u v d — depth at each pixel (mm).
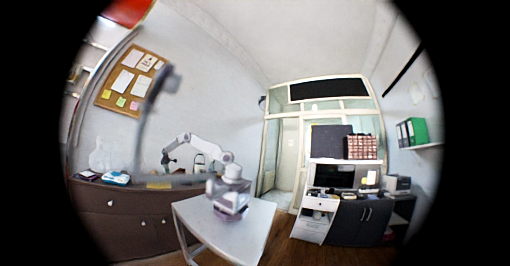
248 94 1693
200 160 942
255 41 1091
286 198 1956
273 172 2419
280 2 364
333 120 3336
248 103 1694
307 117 1547
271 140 2564
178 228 271
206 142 489
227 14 585
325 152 1180
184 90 754
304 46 969
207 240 187
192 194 559
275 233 801
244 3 427
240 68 1477
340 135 1078
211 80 1023
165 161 458
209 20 626
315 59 1140
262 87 2173
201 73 888
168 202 383
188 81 773
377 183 388
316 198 709
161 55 434
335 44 658
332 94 1256
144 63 315
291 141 2818
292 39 914
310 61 1231
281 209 1452
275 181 2688
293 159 2647
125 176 192
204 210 379
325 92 1353
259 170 1984
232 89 1347
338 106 2264
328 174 851
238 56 1363
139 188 242
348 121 2105
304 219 698
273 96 2775
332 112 1242
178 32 462
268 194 2202
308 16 444
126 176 200
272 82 2153
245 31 902
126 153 295
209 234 222
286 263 313
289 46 1067
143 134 112
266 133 2230
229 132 1323
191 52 706
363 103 1091
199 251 320
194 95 861
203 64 884
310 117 1510
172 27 369
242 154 1556
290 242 601
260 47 1208
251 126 1774
